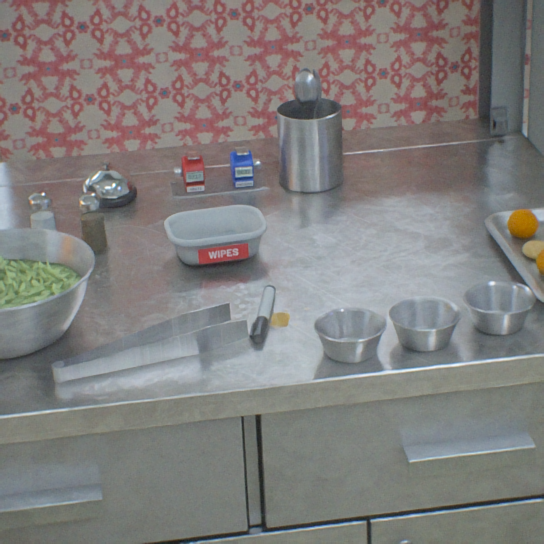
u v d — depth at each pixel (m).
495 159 2.339
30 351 1.818
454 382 1.777
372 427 1.803
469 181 2.264
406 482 1.846
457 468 1.809
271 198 2.239
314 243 2.088
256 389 1.740
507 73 2.394
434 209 2.175
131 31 2.598
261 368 1.777
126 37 2.602
